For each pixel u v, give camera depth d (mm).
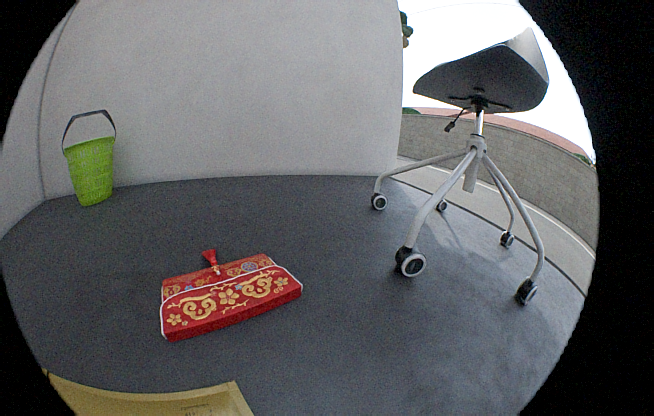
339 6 659
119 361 90
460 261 324
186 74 625
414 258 276
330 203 635
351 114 997
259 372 141
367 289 269
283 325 205
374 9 704
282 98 840
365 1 661
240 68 707
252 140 879
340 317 219
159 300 201
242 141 863
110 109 514
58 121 314
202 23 518
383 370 139
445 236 443
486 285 233
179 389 97
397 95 1044
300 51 755
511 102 165
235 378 129
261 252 350
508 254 321
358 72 897
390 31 812
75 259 192
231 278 248
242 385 123
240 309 197
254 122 846
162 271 257
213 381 120
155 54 504
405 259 287
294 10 623
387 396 107
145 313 172
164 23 428
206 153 822
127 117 582
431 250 375
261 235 409
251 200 609
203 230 403
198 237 373
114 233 323
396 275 299
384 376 132
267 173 973
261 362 153
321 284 280
